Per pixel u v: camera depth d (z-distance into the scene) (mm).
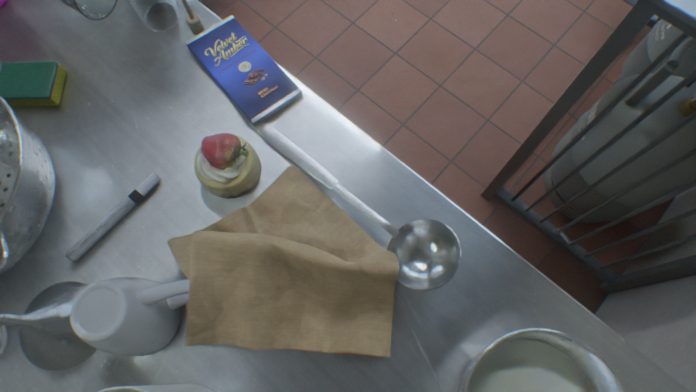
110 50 647
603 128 1036
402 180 572
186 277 536
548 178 1384
